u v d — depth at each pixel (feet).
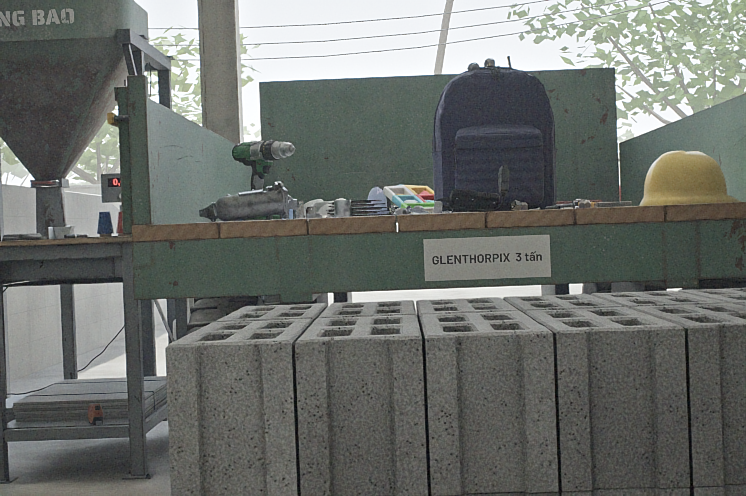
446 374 5.113
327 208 12.867
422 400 5.116
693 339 5.088
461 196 11.048
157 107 11.829
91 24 19.039
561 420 5.104
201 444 5.157
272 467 5.133
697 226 10.301
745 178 13.199
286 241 10.380
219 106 23.336
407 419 5.118
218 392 5.161
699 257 10.304
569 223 10.325
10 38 19.069
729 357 5.112
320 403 5.126
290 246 10.379
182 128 13.180
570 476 5.106
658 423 5.095
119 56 19.683
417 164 20.701
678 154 11.063
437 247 10.349
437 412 5.115
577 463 5.105
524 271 10.335
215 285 10.398
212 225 10.392
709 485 5.094
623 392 5.123
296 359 5.126
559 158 20.647
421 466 5.119
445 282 10.354
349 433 5.151
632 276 10.318
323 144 20.732
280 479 5.133
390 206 12.718
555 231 10.328
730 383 5.113
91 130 20.434
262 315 7.066
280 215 12.133
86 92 19.447
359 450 5.151
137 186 10.402
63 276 15.315
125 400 15.700
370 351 5.145
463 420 5.140
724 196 11.045
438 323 5.729
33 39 19.062
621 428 5.125
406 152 20.703
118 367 28.313
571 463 5.105
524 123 11.584
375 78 20.700
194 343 5.153
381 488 5.151
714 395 5.089
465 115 11.575
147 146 10.398
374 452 5.149
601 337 5.123
